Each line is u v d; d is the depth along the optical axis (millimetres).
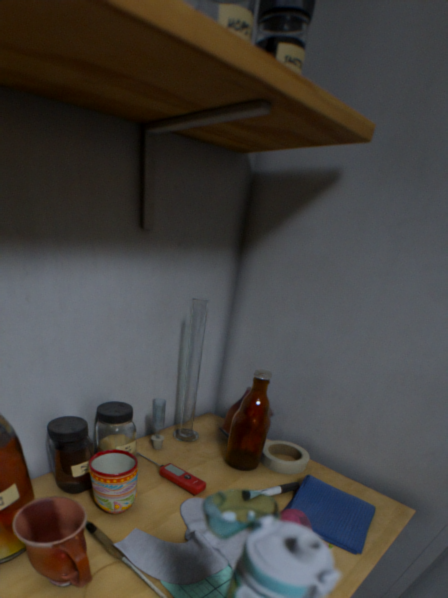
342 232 562
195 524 579
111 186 475
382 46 428
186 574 497
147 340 676
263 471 728
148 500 632
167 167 511
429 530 675
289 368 748
